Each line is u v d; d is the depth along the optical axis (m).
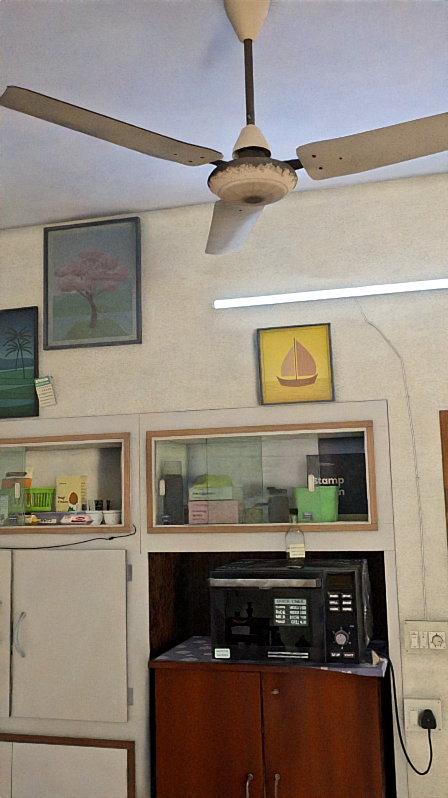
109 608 2.973
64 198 3.011
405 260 2.862
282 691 2.608
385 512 2.762
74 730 2.968
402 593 2.719
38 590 3.060
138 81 2.182
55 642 3.014
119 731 2.920
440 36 2.003
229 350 3.000
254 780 2.578
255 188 1.723
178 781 2.659
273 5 1.859
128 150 2.611
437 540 2.710
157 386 3.061
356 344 2.871
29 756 2.985
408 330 2.827
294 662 2.641
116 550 2.994
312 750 2.559
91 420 3.111
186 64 2.102
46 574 3.060
